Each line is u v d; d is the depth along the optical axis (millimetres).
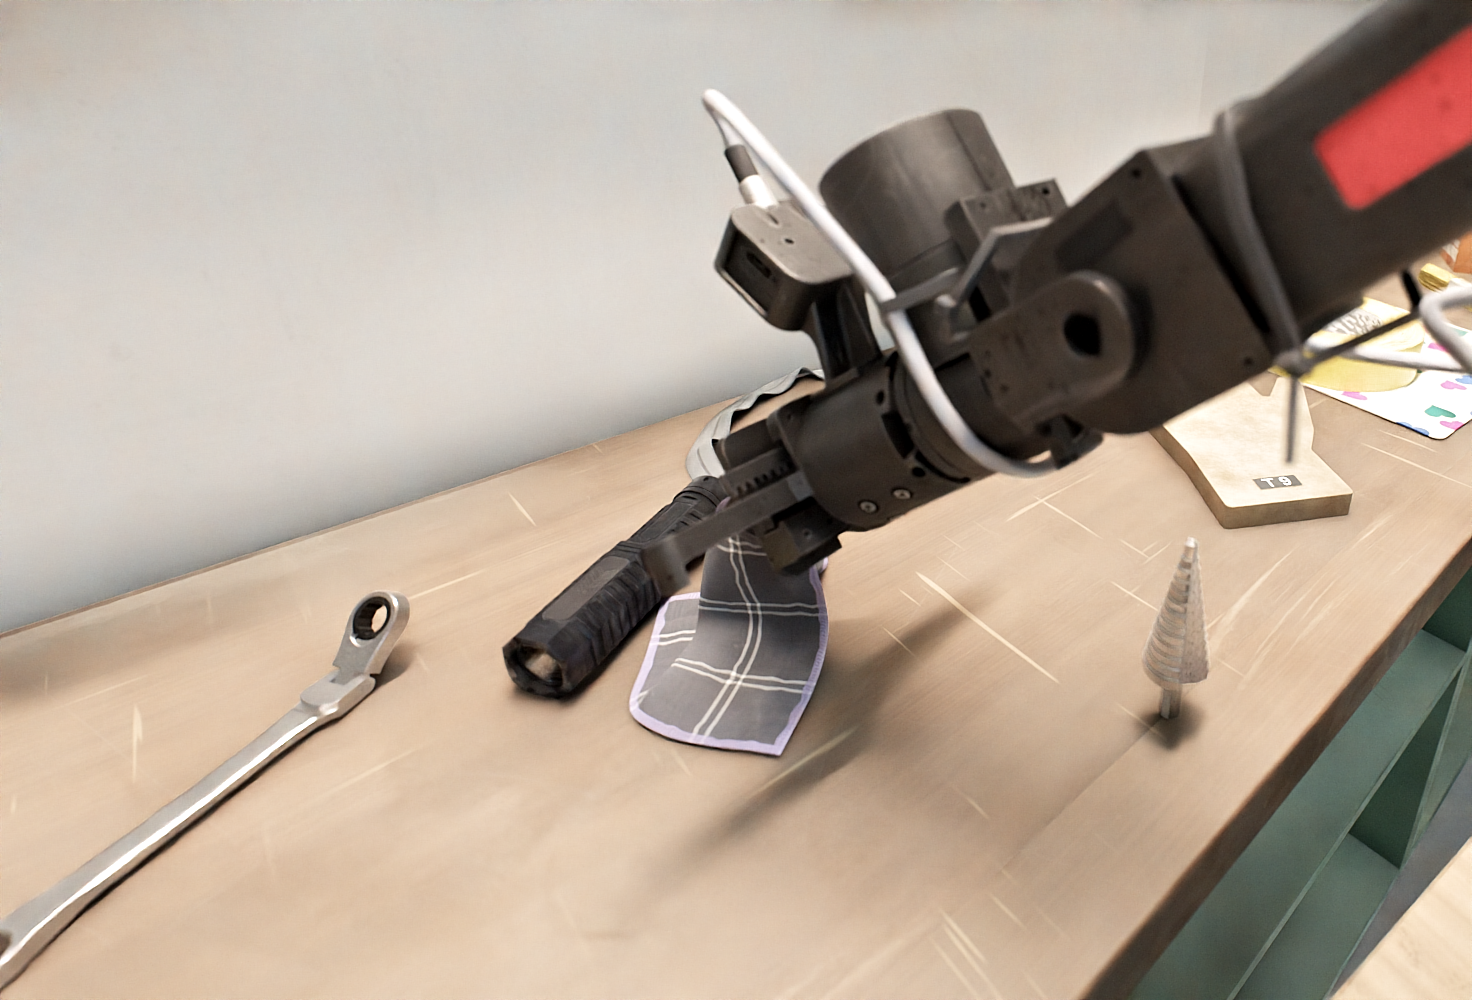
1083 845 330
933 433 276
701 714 372
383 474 515
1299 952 899
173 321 427
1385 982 297
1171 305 202
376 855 312
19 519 409
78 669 383
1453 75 155
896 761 360
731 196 624
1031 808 343
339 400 487
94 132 389
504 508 508
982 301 265
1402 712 786
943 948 292
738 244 312
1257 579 483
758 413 631
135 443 430
